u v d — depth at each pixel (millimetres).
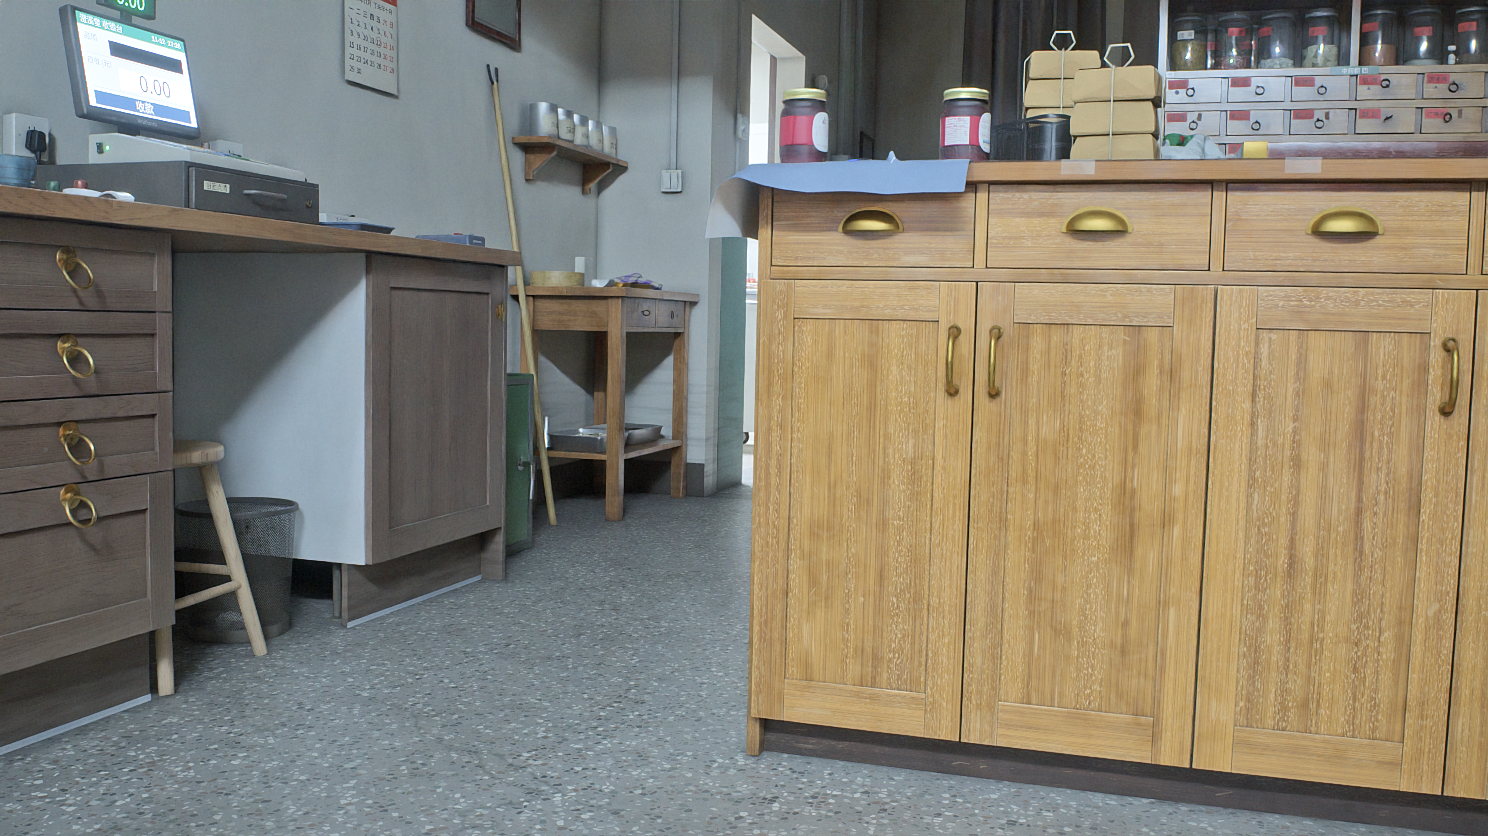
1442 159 1668
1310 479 1753
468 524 3210
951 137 1971
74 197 1920
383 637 2756
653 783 1920
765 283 1976
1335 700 1760
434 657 2605
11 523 1880
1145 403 1816
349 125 3558
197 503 2793
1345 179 1715
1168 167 1776
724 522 4493
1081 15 4904
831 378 1957
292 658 2564
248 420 2883
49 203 1875
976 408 1887
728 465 5428
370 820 1745
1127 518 1833
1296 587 1767
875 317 1926
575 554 3805
